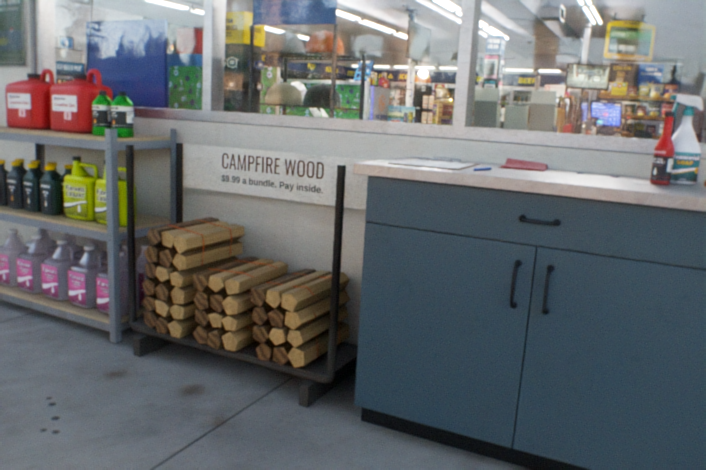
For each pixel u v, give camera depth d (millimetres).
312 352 2329
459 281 1881
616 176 1988
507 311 1828
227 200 2889
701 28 7859
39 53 3349
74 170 2852
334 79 2739
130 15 9707
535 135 2249
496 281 1829
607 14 7405
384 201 1951
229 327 2405
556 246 1736
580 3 6409
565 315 1754
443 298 1913
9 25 3382
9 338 2737
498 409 1888
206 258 2569
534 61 12193
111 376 2429
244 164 2679
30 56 3350
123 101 2658
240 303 2376
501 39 4221
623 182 1804
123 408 2181
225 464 1878
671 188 1710
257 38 3233
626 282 1666
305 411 2246
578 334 1745
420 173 1841
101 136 2686
